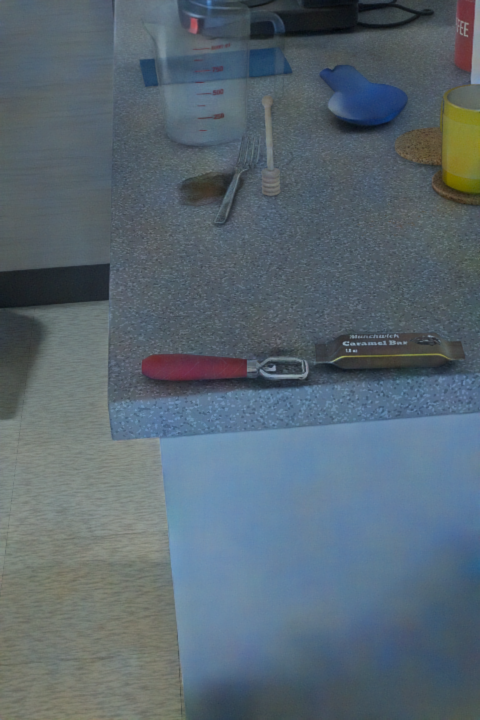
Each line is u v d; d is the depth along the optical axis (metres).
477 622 1.179
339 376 1.029
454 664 1.208
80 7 2.624
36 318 2.944
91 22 2.643
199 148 1.455
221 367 1.021
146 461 2.447
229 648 1.170
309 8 1.780
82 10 2.628
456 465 1.075
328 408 1.030
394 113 1.467
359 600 1.151
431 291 1.144
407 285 1.156
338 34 1.798
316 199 1.323
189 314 1.126
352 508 1.091
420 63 1.678
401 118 1.511
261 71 1.663
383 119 1.466
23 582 2.162
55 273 2.955
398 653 1.193
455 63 1.661
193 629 1.153
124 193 1.356
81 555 2.217
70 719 1.895
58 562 2.203
